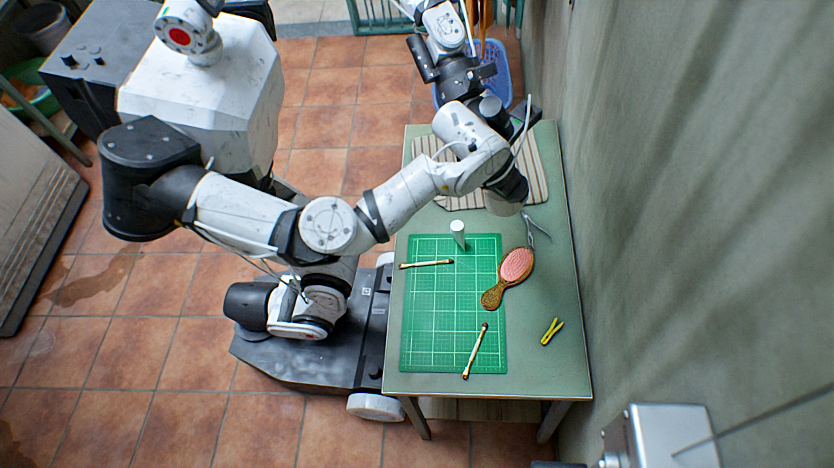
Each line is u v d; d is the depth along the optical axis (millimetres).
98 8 803
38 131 2420
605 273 956
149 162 645
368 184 2316
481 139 728
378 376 1600
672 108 621
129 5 817
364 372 1624
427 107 2547
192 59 762
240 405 1822
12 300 2014
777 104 406
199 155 717
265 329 1763
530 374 1069
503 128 776
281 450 1723
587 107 1092
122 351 1987
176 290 2114
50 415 1877
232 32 817
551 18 1590
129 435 1805
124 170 638
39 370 1981
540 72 1873
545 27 1727
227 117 753
